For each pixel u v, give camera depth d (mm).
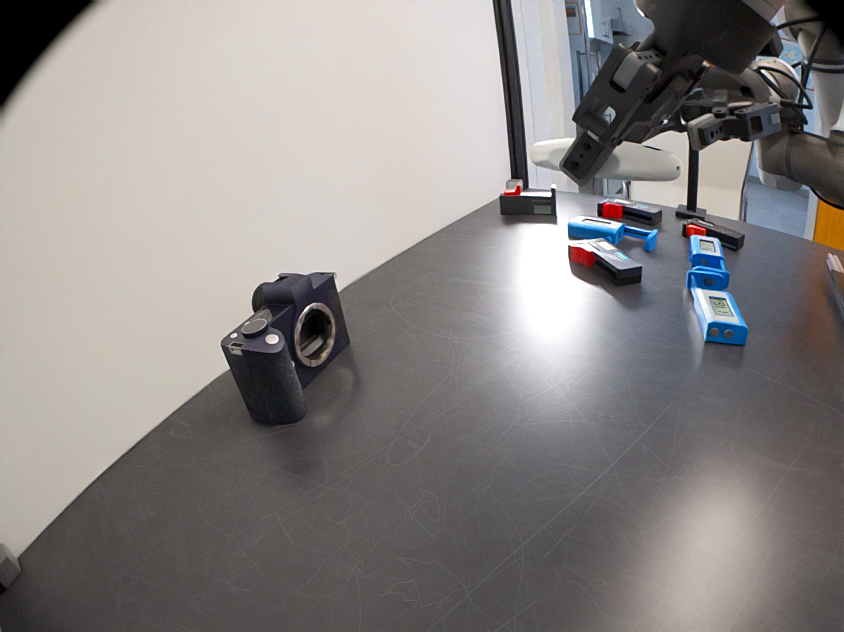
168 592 286
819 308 496
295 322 434
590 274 607
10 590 270
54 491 344
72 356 344
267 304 442
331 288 479
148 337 417
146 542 324
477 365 467
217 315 487
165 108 343
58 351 329
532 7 1201
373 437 401
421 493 347
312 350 475
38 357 310
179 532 332
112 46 258
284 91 455
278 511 345
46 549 314
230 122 415
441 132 730
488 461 365
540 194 817
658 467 337
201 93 369
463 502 336
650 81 175
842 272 540
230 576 298
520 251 689
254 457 396
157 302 416
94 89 267
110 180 325
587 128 218
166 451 414
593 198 903
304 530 329
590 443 367
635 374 429
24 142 229
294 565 304
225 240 467
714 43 160
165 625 263
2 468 287
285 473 377
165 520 343
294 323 433
